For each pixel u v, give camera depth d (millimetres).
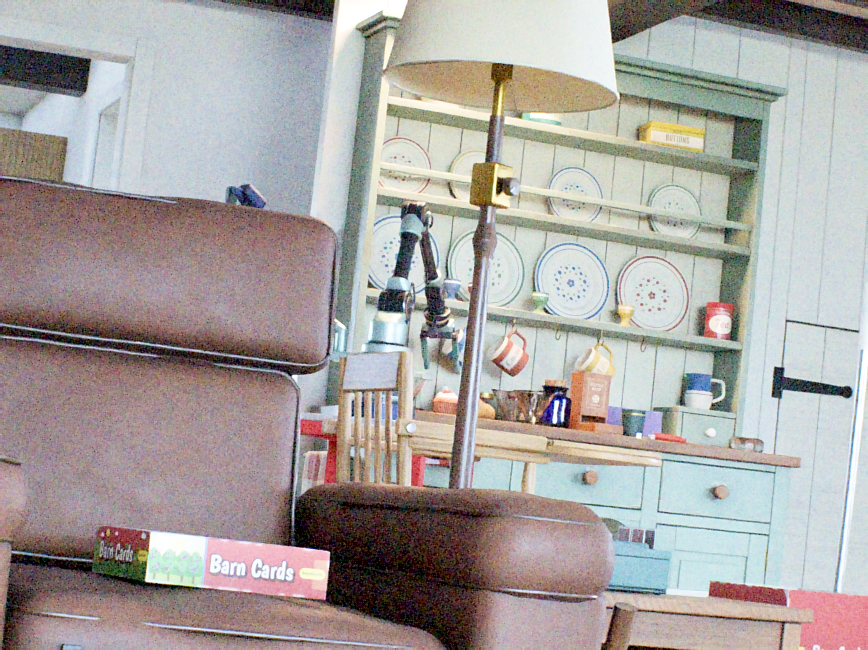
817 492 6574
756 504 5974
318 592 2676
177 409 3080
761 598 3257
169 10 6901
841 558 4037
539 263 6236
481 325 3694
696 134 6296
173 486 3047
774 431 6529
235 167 6956
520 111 3942
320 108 7067
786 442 6543
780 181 6579
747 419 6497
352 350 5865
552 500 2577
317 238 3230
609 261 6343
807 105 6625
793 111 6606
